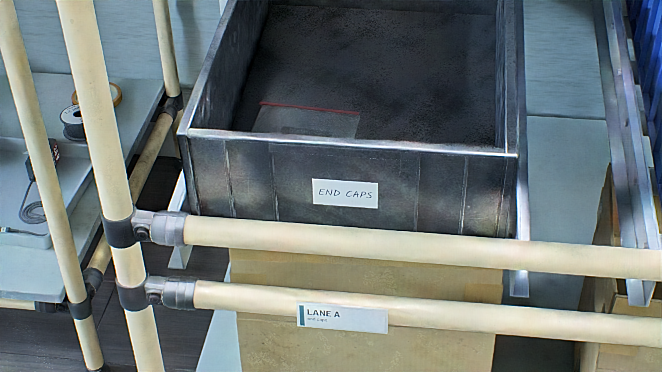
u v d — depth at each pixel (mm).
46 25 1861
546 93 1812
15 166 1662
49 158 1271
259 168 873
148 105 1810
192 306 954
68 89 1857
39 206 1572
